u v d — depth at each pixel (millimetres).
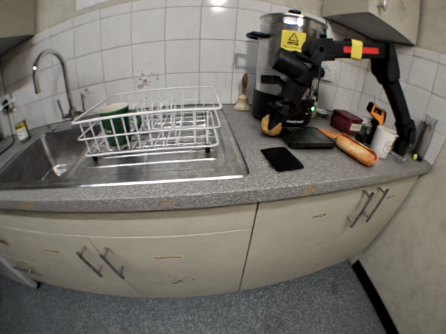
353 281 968
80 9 396
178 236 455
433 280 441
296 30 432
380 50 336
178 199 328
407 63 559
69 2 348
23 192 253
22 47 342
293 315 820
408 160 538
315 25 420
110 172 365
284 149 483
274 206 457
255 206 442
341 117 653
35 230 340
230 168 399
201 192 333
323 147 517
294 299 906
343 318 763
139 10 500
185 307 833
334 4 535
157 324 717
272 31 466
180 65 694
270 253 615
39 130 582
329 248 740
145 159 418
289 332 734
